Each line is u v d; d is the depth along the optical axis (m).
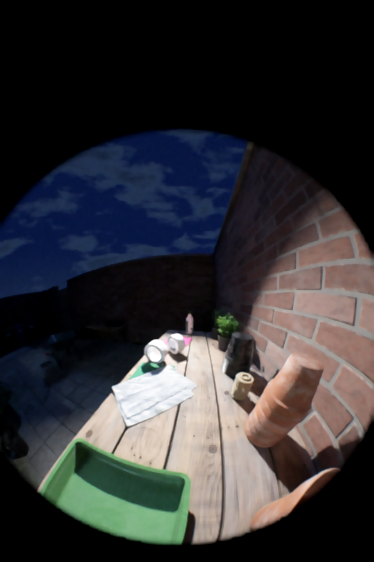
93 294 2.835
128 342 2.919
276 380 0.166
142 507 0.056
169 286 2.463
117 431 0.214
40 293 3.005
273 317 0.399
